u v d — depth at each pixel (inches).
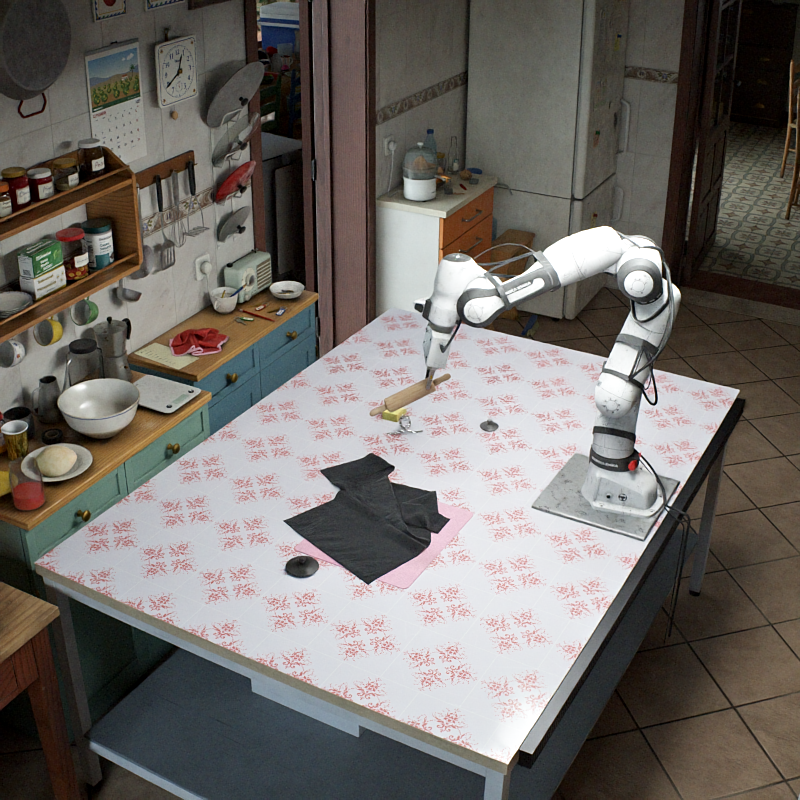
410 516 115.38
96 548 111.06
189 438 136.35
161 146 143.69
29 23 115.52
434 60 209.25
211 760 115.56
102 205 131.85
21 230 113.97
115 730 119.25
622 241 106.89
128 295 139.87
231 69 153.34
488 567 108.27
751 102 382.97
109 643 130.19
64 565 108.46
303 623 100.93
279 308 159.64
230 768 114.57
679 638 145.99
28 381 131.11
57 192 123.63
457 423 133.42
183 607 102.89
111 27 130.02
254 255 163.84
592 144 219.35
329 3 184.68
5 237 112.14
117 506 117.82
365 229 199.48
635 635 133.09
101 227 128.72
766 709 133.32
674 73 225.81
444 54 212.54
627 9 222.45
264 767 114.75
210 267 156.93
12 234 112.94
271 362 158.56
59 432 126.40
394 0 190.27
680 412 135.40
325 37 187.16
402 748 117.21
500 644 98.15
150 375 139.11
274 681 96.86
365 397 139.31
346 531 113.50
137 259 132.54
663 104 229.65
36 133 123.26
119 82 133.32
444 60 213.11
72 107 127.43
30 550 113.77
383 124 196.73
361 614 102.06
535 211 227.10
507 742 87.47
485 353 150.15
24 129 121.45
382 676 94.61
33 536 113.76
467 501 118.59
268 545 111.69
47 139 125.03
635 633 133.42
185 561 109.26
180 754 116.26
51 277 124.14
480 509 117.22
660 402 137.71
